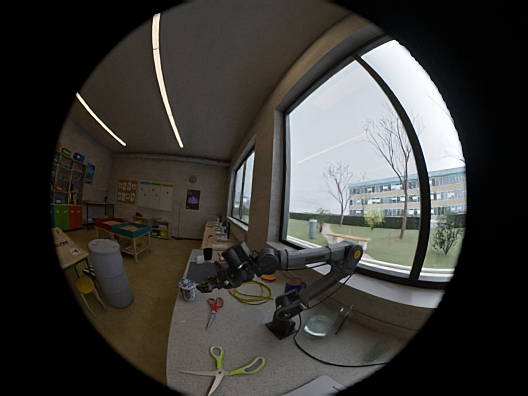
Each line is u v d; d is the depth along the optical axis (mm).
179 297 363
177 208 3698
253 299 465
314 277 519
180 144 2845
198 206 3986
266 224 1135
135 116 1313
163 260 1894
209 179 4189
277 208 1138
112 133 1338
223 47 591
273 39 496
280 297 327
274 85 1228
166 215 3519
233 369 83
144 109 1254
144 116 1443
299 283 513
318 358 99
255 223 1400
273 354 152
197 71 889
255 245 1329
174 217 3633
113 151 2306
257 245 1276
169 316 660
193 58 655
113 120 1005
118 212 2613
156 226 3170
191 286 380
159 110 1451
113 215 2453
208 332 221
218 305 388
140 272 1160
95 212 1603
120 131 1509
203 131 2452
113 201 2509
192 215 3891
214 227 3067
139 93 828
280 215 1146
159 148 3036
